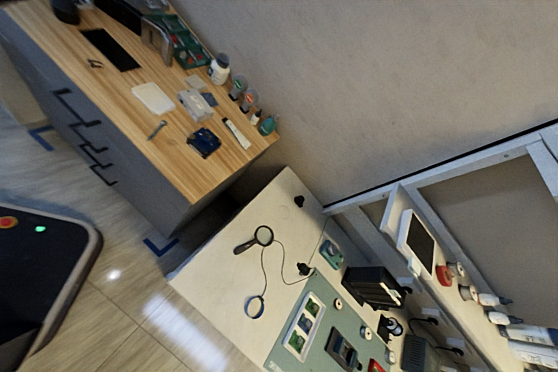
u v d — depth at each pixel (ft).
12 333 2.047
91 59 1.845
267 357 2.128
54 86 2.131
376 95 2.026
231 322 2.054
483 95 1.619
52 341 2.909
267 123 2.511
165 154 1.928
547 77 1.400
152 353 3.444
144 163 2.019
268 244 2.533
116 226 3.744
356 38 1.844
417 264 1.739
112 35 2.030
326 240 3.115
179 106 2.180
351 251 3.425
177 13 2.608
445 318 3.300
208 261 2.125
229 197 5.045
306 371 2.306
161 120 2.018
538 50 1.355
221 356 3.974
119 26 2.104
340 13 1.801
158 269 3.879
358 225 3.155
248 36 2.383
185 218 2.892
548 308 2.355
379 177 2.539
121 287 3.504
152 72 2.137
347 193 2.971
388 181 2.505
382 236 3.023
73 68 1.740
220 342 4.042
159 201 2.584
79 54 1.803
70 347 2.981
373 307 3.002
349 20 1.796
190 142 2.032
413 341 3.294
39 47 1.718
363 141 2.378
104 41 1.945
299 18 1.995
